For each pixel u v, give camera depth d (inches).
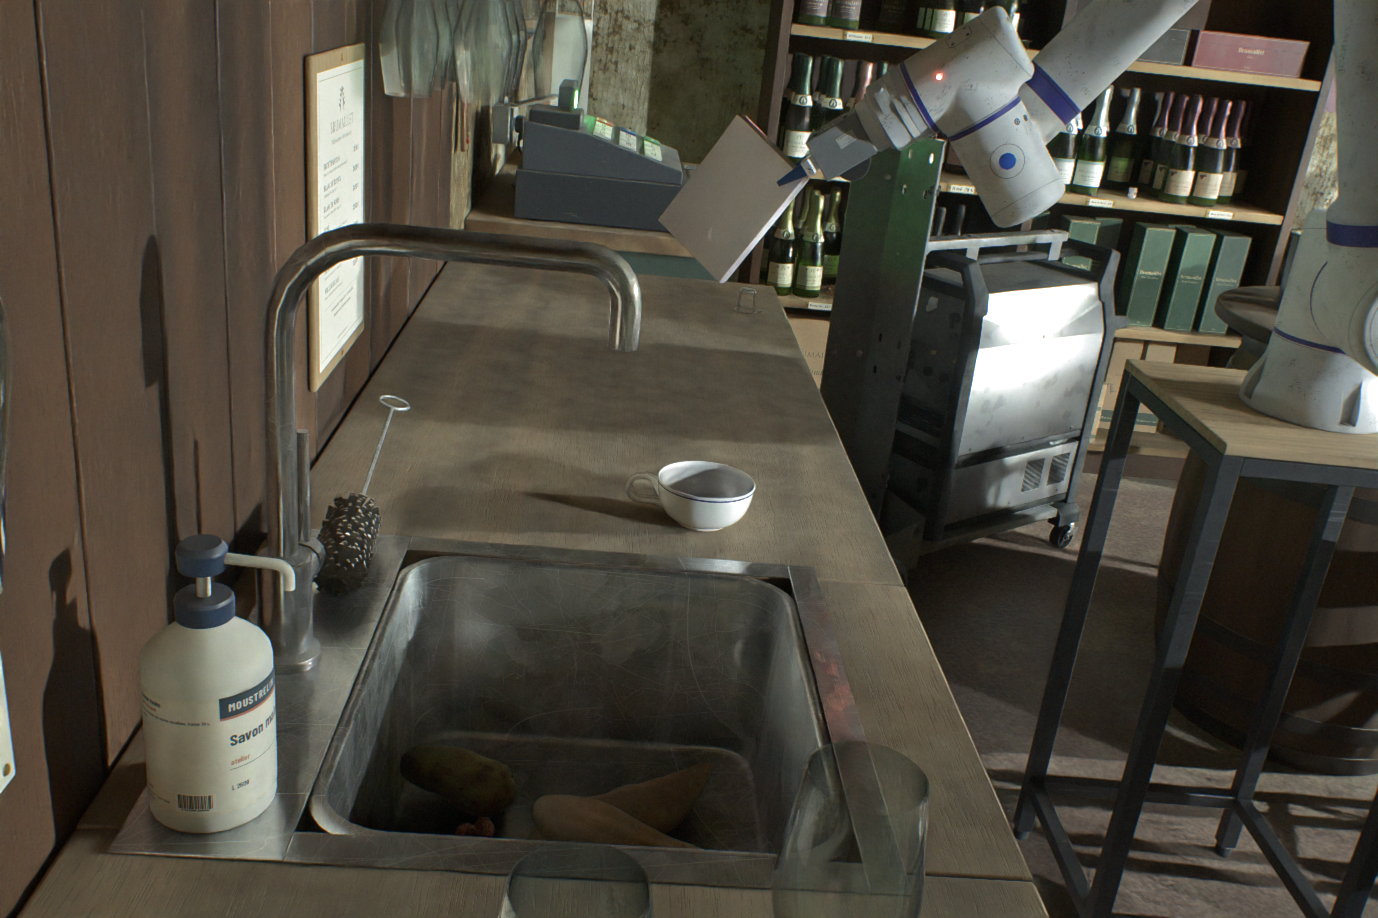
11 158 23.78
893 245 117.64
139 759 31.51
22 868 26.77
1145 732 69.74
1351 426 66.98
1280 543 96.24
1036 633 120.50
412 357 64.83
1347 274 59.97
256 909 27.09
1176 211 150.94
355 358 57.96
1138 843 91.10
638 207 101.92
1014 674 112.55
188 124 33.28
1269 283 154.71
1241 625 99.99
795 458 56.69
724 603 44.79
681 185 101.90
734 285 88.01
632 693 45.88
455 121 91.42
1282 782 100.61
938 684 39.10
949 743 36.03
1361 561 93.25
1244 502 98.35
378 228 31.63
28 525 25.75
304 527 37.15
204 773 28.34
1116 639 121.05
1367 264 58.88
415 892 28.08
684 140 158.14
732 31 153.44
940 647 115.87
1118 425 77.88
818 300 153.95
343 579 39.69
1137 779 70.94
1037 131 60.96
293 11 42.65
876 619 42.77
